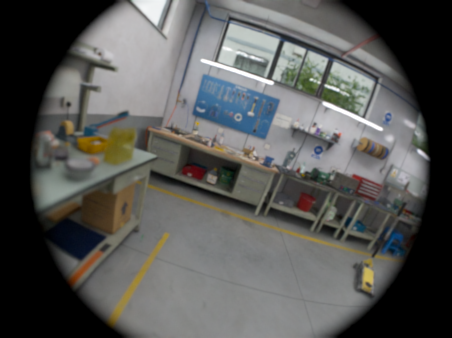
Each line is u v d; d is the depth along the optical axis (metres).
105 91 1.606
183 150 2.752
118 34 1.451
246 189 2.653
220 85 2.935
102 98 1.601
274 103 2.952
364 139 2.844
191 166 3.053
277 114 3.023
